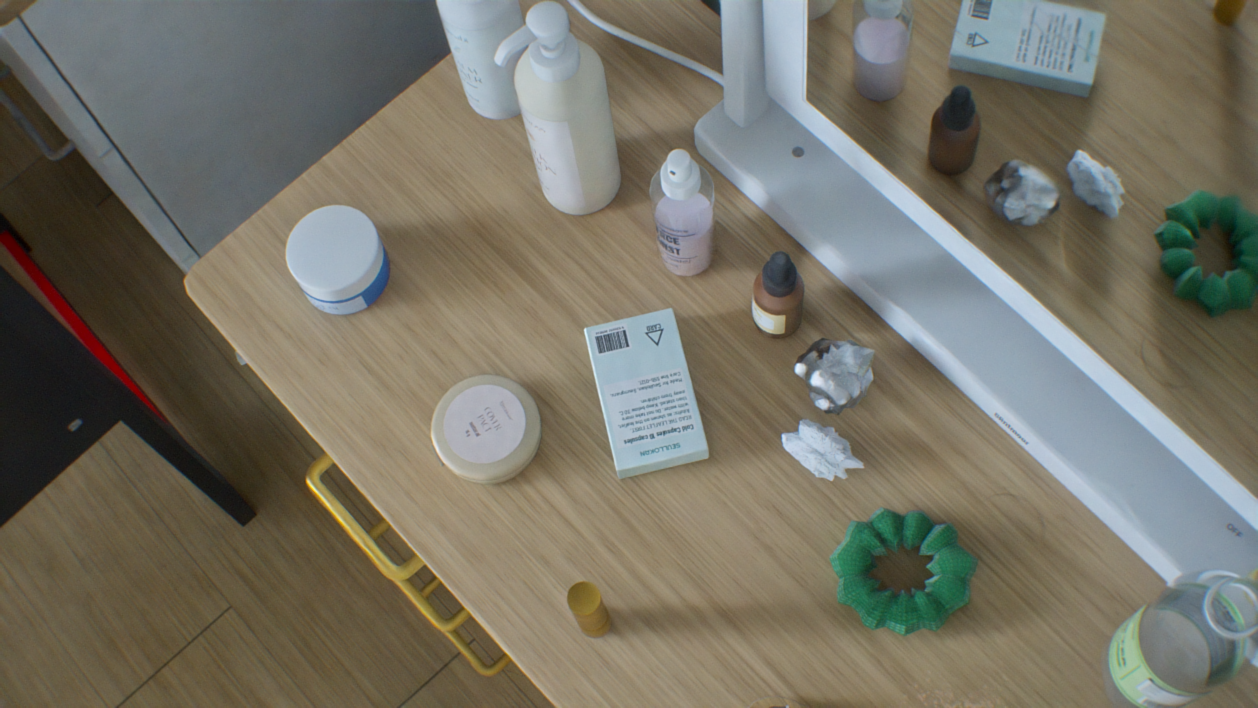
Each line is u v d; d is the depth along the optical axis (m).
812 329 1.031
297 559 1.771
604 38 1.129
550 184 1.041
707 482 0.997
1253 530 0.926
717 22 1.127
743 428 1.009
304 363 1.051
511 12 1.004
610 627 0.967
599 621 0.926
